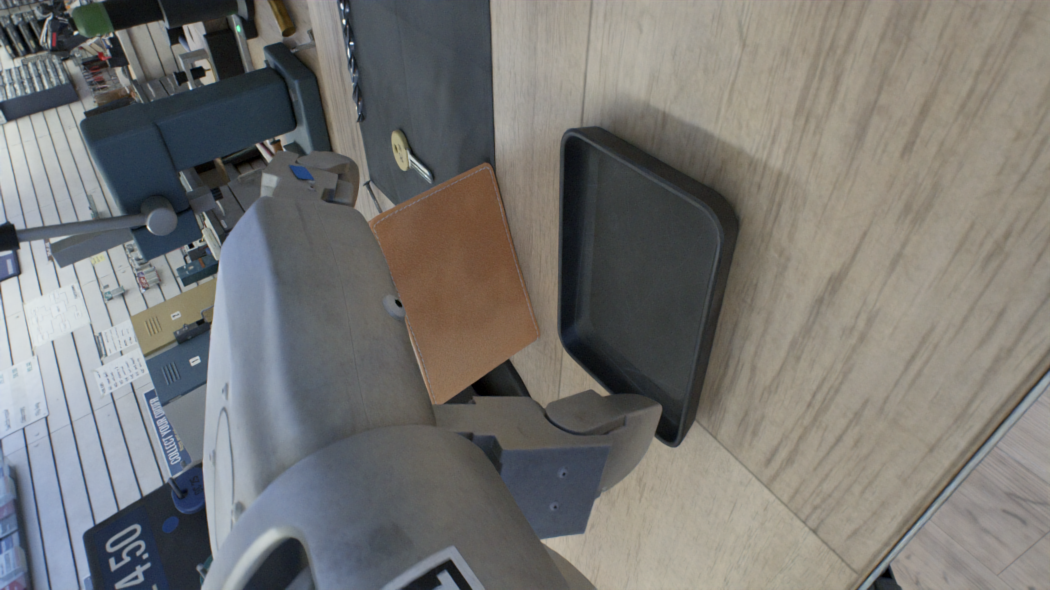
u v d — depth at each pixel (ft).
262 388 0.355
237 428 0.362
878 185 0.558
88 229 2.143
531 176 1.040
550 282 1.125
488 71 1.021
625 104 0.788
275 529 0.279
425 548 0.256
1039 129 0.446
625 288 0.924
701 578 1.082
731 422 0.854
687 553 1.089
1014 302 0.502
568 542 1.557
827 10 0.537
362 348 0.385
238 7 2.789
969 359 0.550
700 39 0.656
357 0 1.350
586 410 0.541
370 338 0.393
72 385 10.274
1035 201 0.464
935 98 0.493
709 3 0.631
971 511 3.788
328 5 1.512
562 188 0.880
